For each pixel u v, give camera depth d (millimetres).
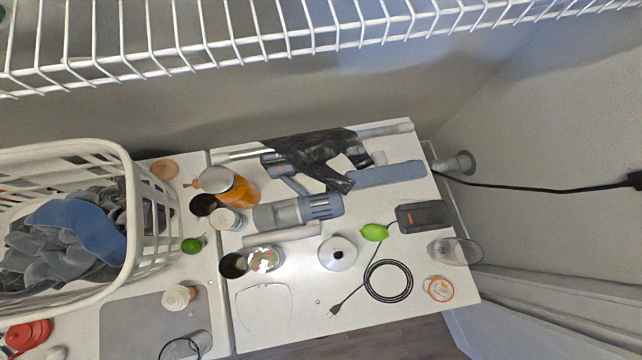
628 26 661
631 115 698
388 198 838
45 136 951
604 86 742
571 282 867
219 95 906
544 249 1084
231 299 750
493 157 1246
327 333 726
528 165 1061
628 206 755
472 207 1513
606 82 735
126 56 252
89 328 727
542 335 790
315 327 730
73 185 776
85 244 691
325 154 838
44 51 621
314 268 775
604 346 615
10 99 747
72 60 263
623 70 692
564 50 822
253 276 768
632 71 675
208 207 817
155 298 746
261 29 673
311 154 822
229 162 849
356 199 837
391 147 890
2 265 710
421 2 684
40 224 704
